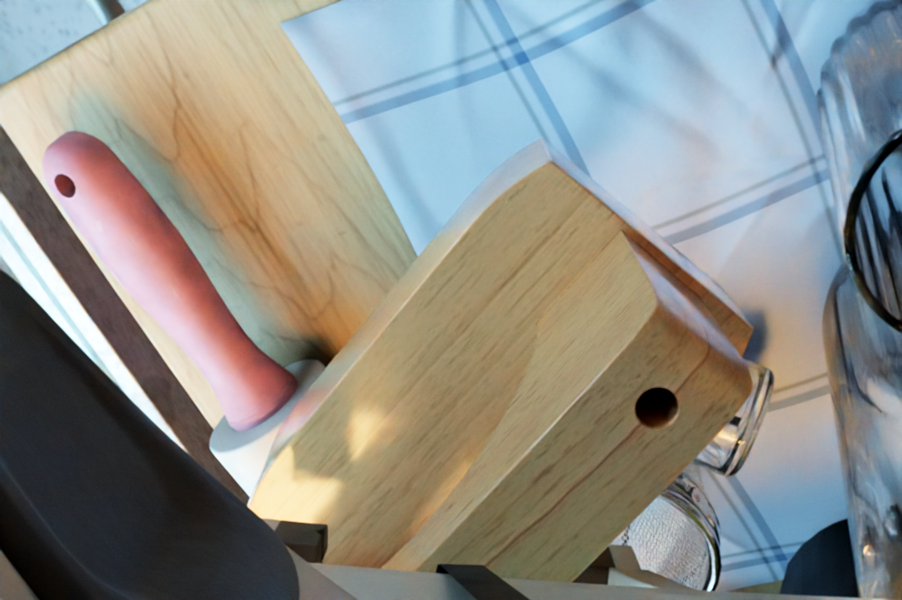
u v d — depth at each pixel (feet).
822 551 1.336
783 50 1.071
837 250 1.173
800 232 1.171
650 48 1.097
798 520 1.376
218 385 1.292
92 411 0.213
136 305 1.401
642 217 1.198
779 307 1.224
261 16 1.160
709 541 1.170
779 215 1.165
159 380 1.698
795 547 1.401
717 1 1.058
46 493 0.177
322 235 1.291
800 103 1.096
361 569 0.573
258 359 1.294
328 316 1.351
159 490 0.213
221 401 1.305
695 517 1.158
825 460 1.321
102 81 1.238
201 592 0.185
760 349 1.257
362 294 1.324
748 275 1.210
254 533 0.219
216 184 1.282
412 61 1.153
